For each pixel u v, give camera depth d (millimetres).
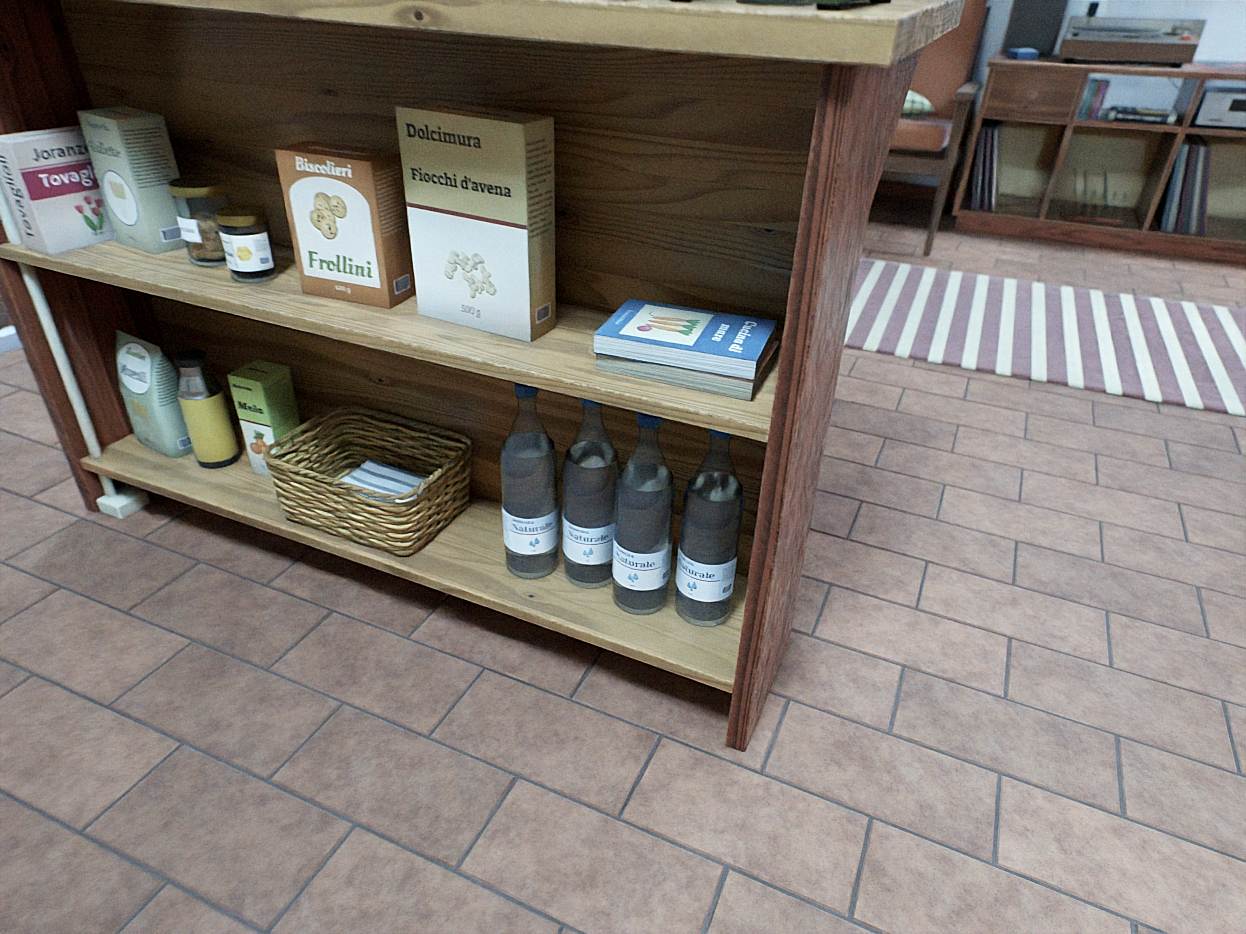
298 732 1181
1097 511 1724
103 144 1272
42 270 1415
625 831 1063
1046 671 1329
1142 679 1323
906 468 1847
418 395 1431
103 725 1186
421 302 1147
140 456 1569
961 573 1534
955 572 1536
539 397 1321
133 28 1310
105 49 1354
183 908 969
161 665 1287
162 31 1289
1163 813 1117
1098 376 2277
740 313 1108
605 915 971
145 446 1600
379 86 1175
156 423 1528
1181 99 3179
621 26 751
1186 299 2836
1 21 1282
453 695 1246
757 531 978
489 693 1251
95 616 1372
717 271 1093
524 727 1199
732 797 1110
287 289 1226
